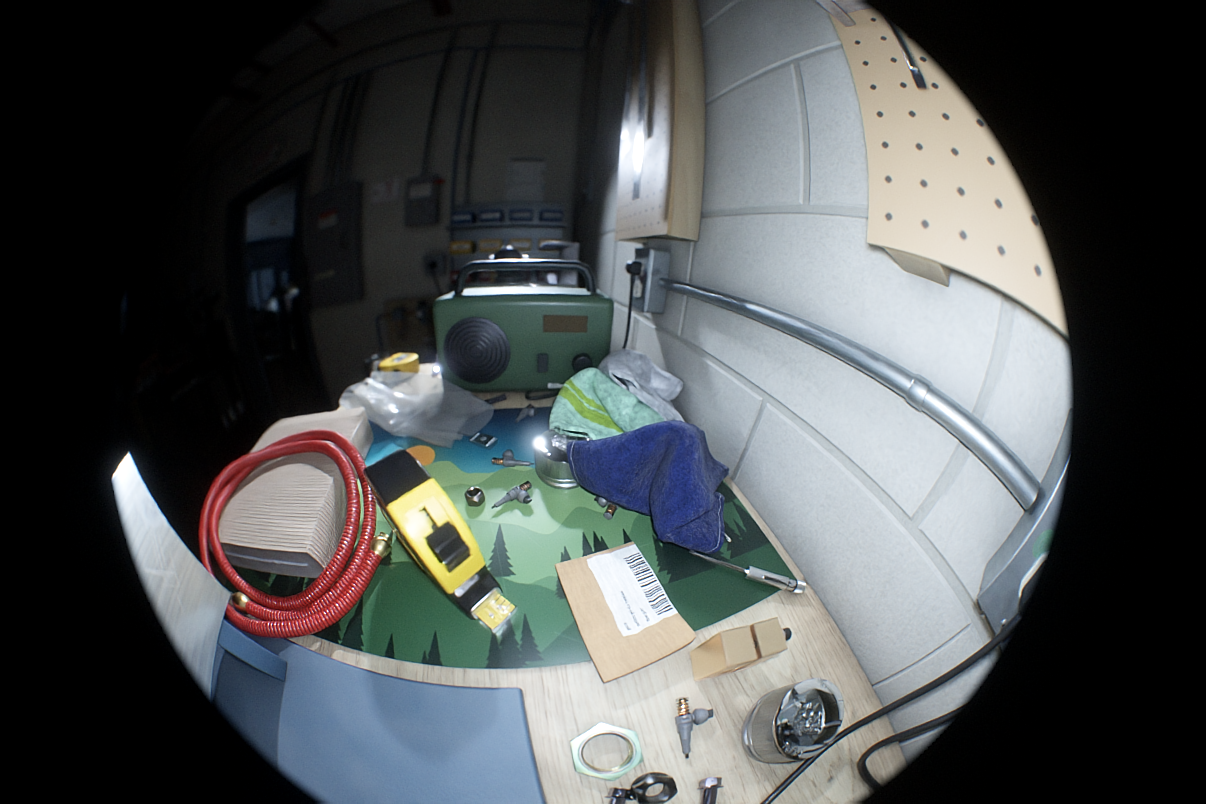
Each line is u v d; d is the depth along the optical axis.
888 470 0.123
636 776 0.057
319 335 1.274
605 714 0.103
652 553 0.225
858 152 0.088
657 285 0.459
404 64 0.543
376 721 0.052
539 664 0.133
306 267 1.012
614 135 0.616
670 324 0.466
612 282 0.768
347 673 0.073
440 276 1.362
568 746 0.080
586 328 0.439
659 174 0.319
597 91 0.695
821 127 0.108
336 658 0.086
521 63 0.775
